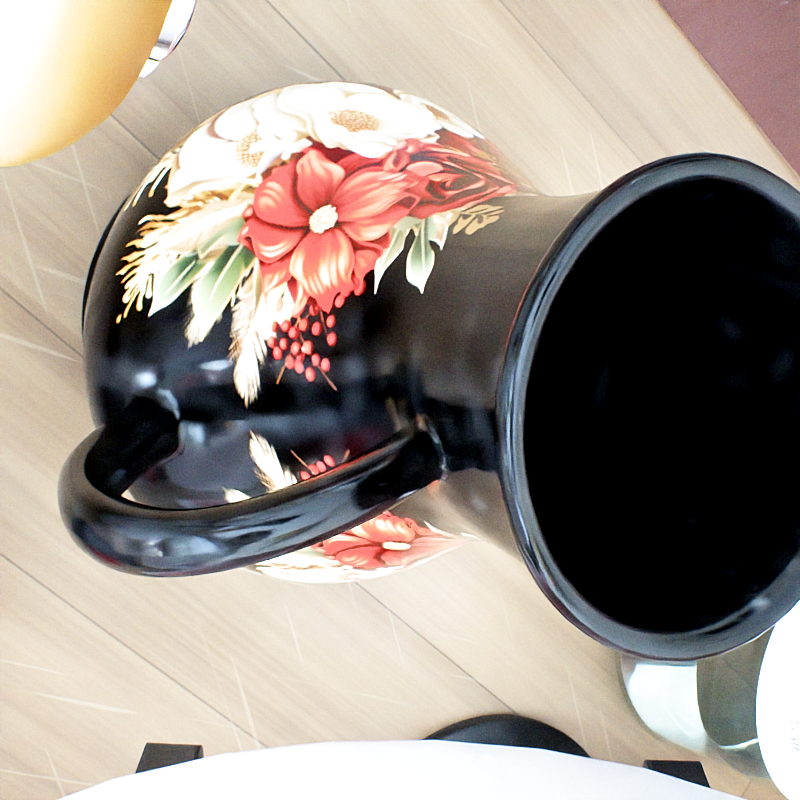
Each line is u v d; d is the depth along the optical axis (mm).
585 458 289
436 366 237
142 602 352
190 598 358
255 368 274
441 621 393
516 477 213
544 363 335
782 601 241
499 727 399
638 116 406
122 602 350
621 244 267
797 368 259
